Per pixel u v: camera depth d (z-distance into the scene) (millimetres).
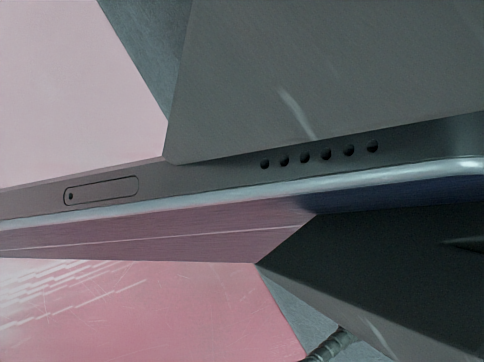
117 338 302
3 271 283
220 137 63
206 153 68
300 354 352
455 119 56
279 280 80
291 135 52
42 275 291
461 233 71
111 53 336
